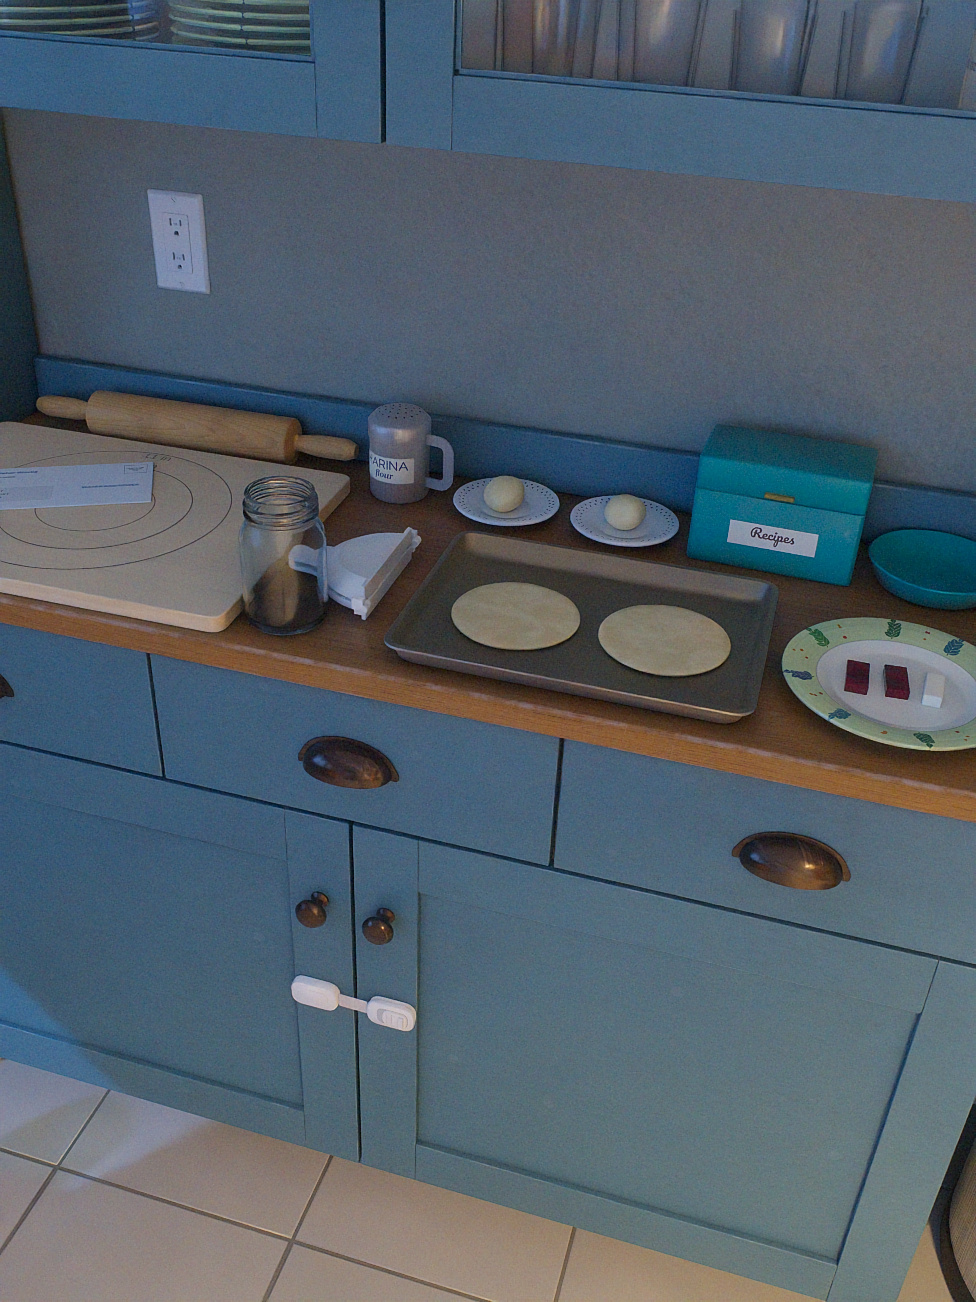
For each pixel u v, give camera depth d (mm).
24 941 1496
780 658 1147
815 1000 1177
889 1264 1330
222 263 1434
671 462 1373
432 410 1453
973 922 1068
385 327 1416
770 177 910
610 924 1192
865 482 1206
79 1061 1581
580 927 1206
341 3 934
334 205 1360
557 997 1277
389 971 1320
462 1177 1472
